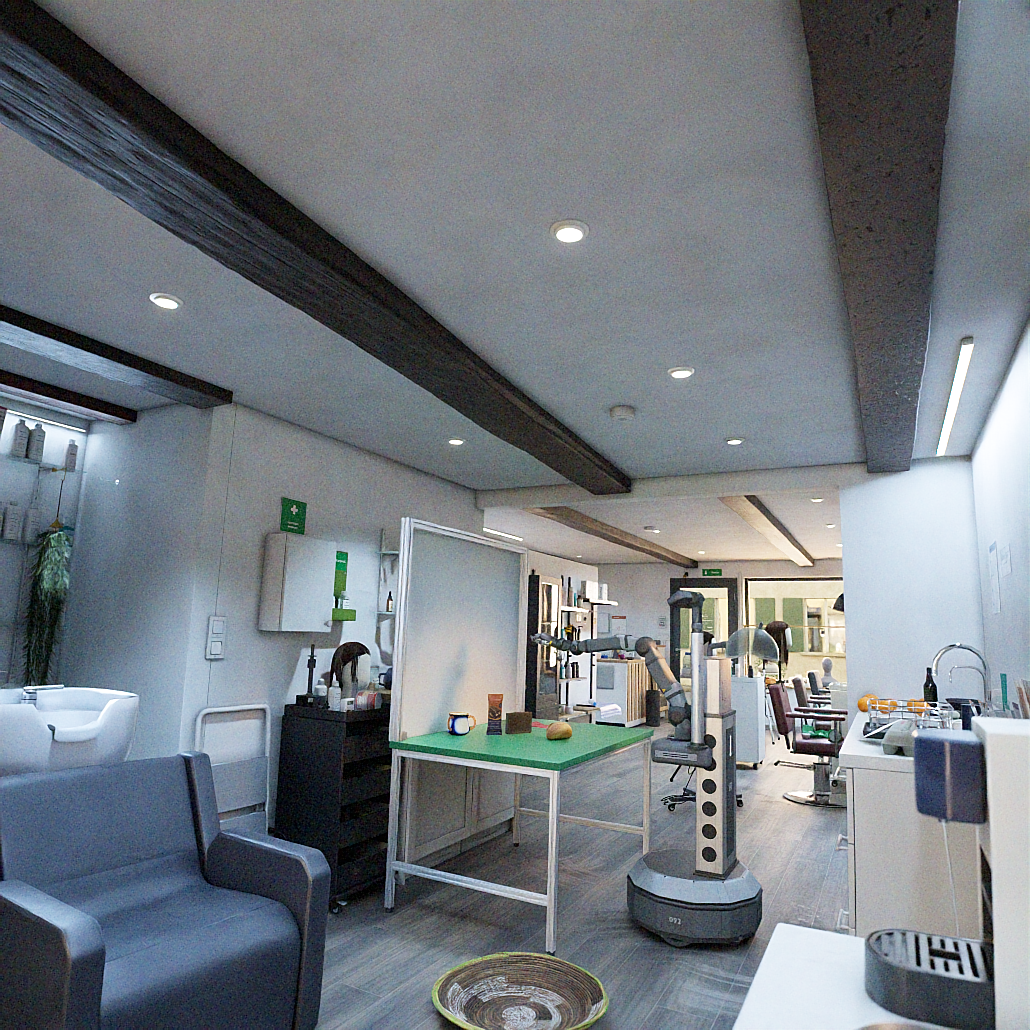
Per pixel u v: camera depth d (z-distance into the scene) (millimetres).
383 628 3973
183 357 2600
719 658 3048
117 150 1316
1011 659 2634
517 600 4268
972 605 3440
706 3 1055
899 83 1103
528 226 1688
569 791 5513
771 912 3131
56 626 3018
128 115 1231
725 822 2899
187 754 2302
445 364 2371
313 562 3307
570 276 1922
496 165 1465
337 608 3528
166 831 2111
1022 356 2142
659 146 1387
